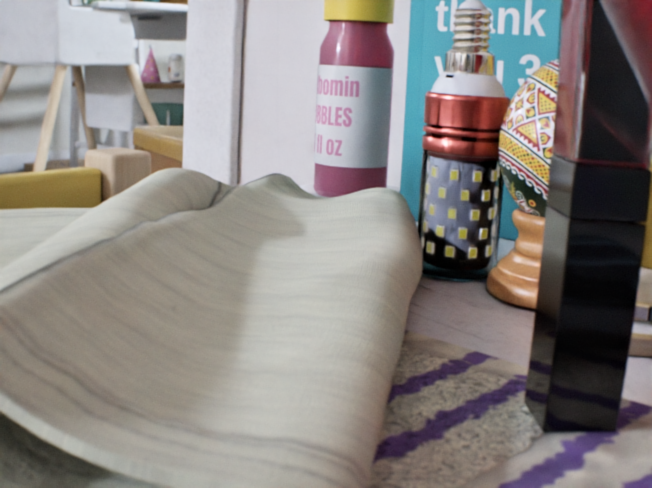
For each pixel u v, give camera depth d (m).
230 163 0.670
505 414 0.175
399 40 0.551
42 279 0.149
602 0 0.146
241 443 0.126
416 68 0.396
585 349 0.161
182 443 0.123
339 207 0.303
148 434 0.123
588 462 0.153
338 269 0.213
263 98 0.648
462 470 0.150
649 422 0.171
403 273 0.222
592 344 0.161
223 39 0.656
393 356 0.174
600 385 0.163
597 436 0.164
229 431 0.131
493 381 0.194
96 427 0.120
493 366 0.203
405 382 0.192
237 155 0.674
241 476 0.114
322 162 0.464
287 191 0.348
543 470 0.150
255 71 0.651
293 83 0.624
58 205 0.441
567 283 0.158
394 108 0.561
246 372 0.154
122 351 0.147
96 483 0.123
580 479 0.147
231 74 0.655
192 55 0.685
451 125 0.287
